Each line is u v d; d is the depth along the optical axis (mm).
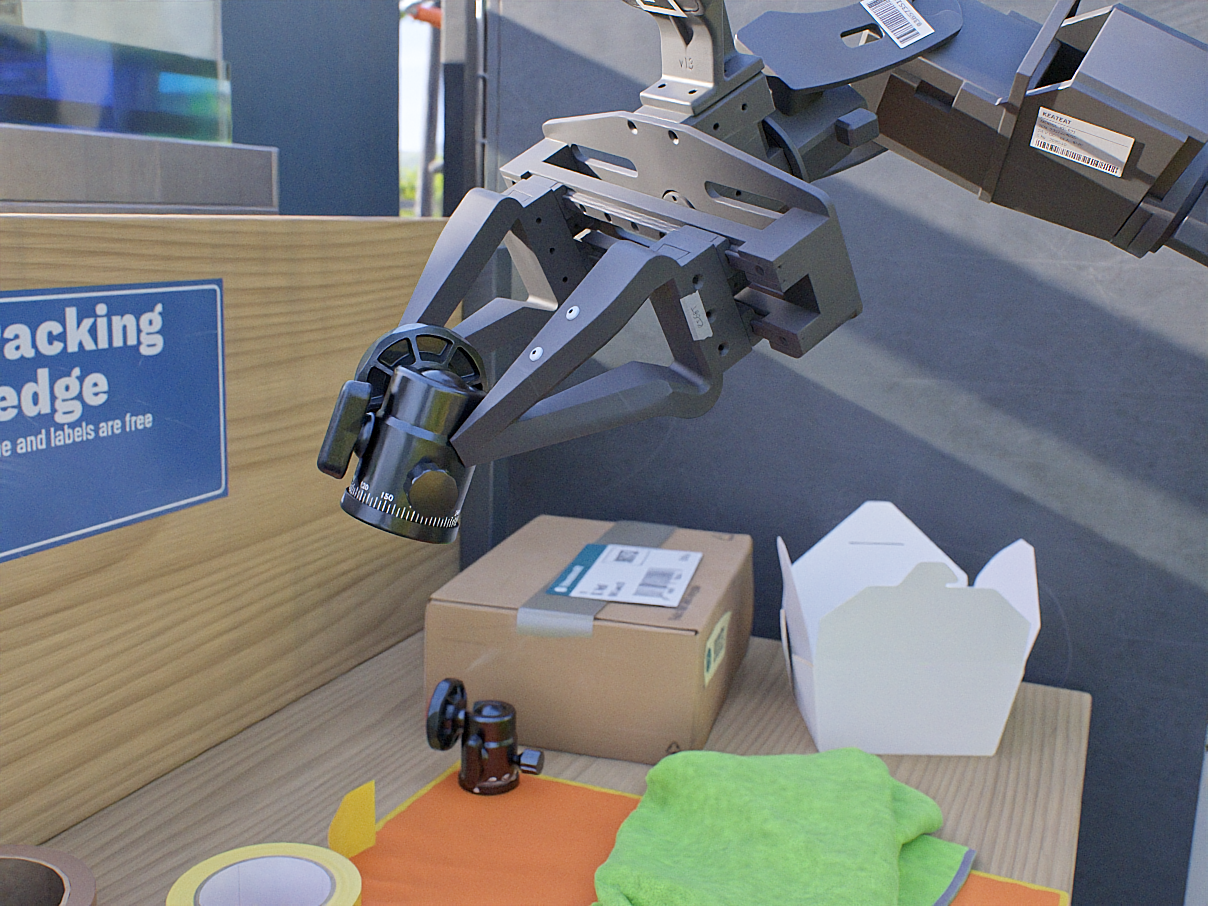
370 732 785
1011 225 891
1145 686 906
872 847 596
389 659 911
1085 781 934
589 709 754
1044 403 902
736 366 990
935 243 914
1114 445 888
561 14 1000
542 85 1016
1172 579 887
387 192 1611
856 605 739
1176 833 914
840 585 864
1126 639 906
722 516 1015
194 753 738
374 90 1561
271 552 786
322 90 1463
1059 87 381
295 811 681
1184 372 862
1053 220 428
